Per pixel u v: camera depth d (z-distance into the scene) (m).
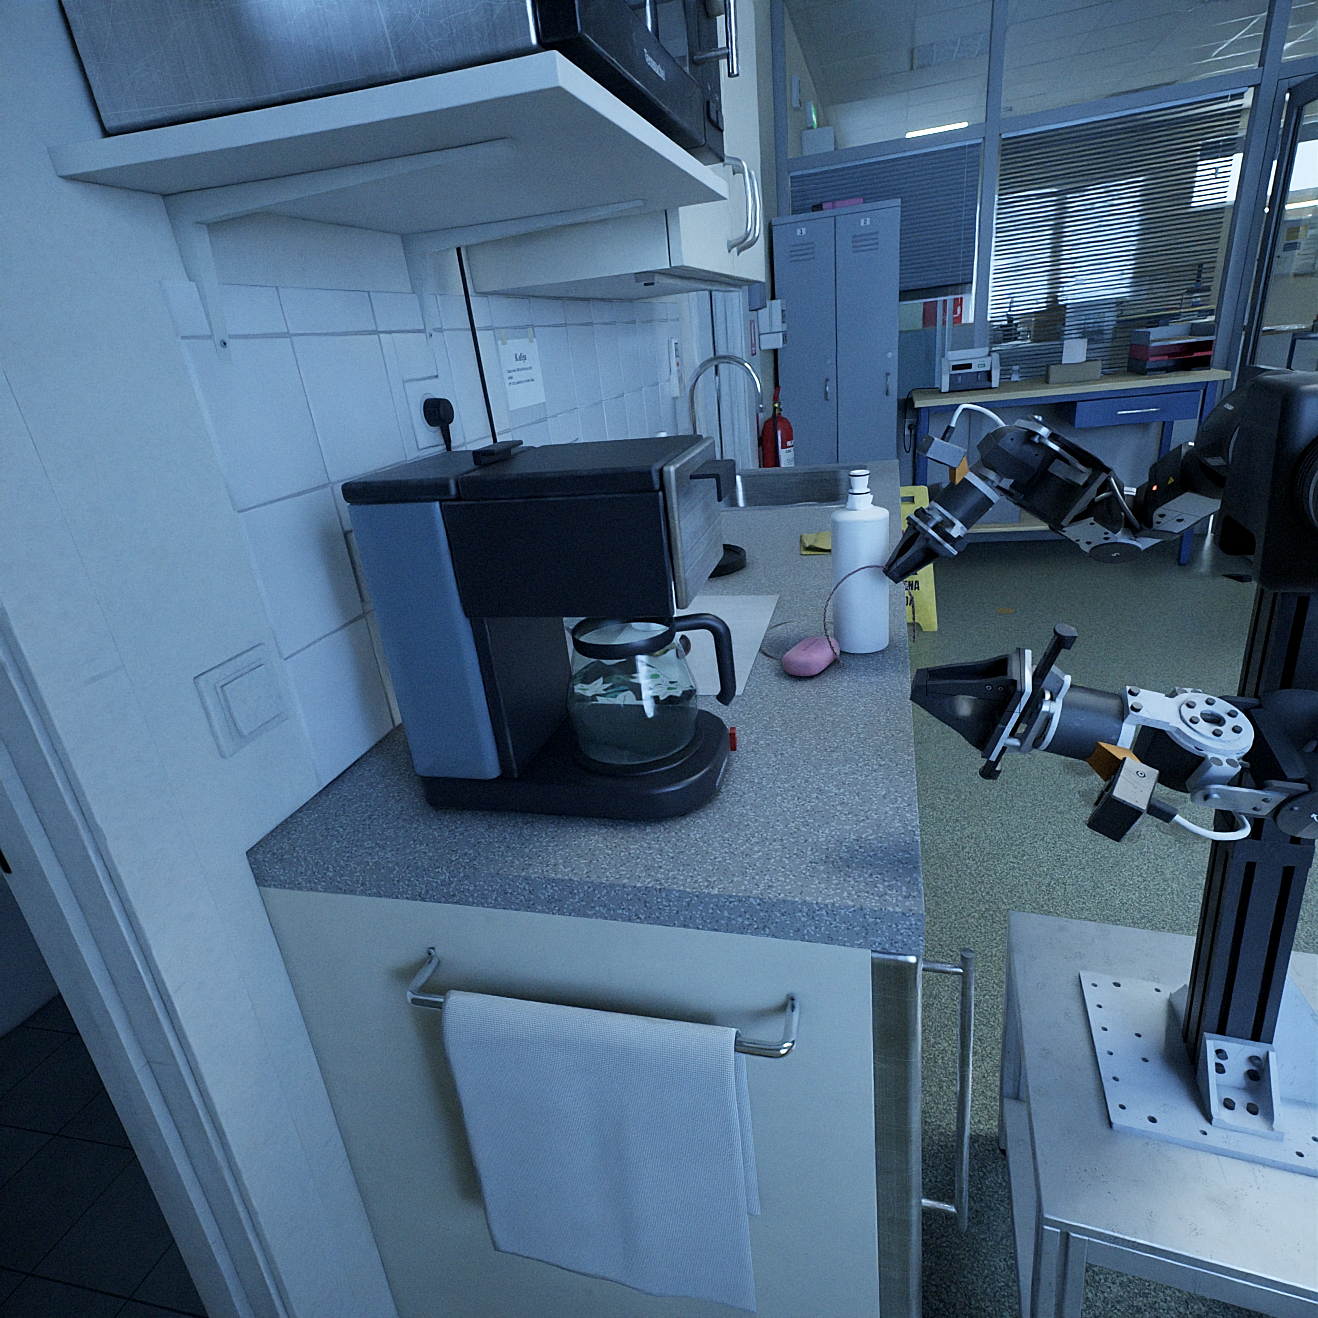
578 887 0.673
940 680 0.622
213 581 0.730
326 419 0.864
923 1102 1.427
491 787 0.761
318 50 0.556
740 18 1.485
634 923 0.672
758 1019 0.676
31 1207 1.438
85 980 0.668
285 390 0.808
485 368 1.200
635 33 0.617
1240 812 0.575
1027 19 5.298
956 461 0.910
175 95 0.593
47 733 0.592
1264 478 0.671
